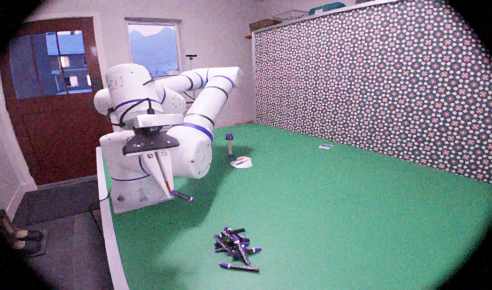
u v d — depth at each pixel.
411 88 1.024
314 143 1.470
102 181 0.979
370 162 1.124
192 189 0.895
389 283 0.431
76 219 1.680
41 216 1.682
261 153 1.300
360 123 1.304
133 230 0.644
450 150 0.942
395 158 1.166
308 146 1.410
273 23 2.492
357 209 0.726
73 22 1.875
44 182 2.183
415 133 1.061
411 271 0.455
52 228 1.545
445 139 0.951
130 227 0.658
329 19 1.277
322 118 1.526
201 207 0.767
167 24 2.426
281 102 1.825
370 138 1.274
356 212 0.710
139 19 2.239
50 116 2.053
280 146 1.423
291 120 1.780
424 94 0.982
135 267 0.502
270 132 1.790
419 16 0.888
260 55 1.892
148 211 0.745
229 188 0.897
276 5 2.571
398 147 1.150
